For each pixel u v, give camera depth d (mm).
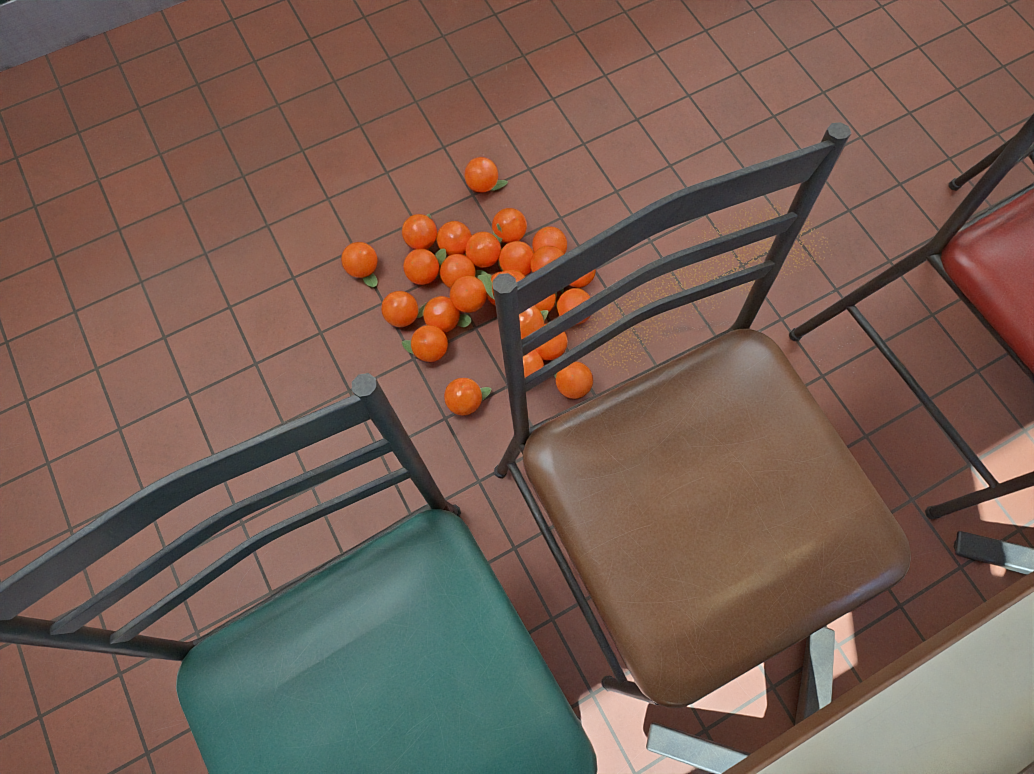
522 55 1713
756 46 1729
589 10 1760
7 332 1469
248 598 1304
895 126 1657
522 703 807
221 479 605
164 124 1639
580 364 1384
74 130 1632
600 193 1590
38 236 1542
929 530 1356
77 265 1520
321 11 1751
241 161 1609
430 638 825
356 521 1351
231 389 1434
